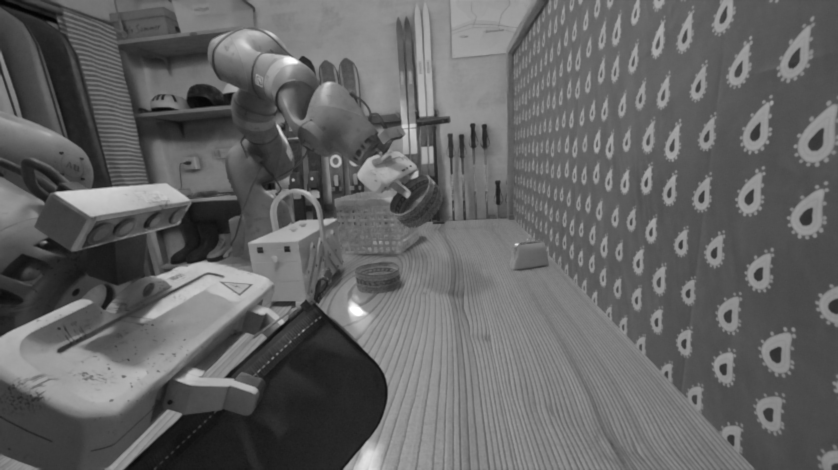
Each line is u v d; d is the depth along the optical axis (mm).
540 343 647
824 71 289
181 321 242
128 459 447
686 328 479
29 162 216
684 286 479
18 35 1243
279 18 2191
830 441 297
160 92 2381
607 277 723
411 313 808
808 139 305
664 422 447
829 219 290
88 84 1702
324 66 2148
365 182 805
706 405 446
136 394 179
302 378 248
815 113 298
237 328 293
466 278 1010
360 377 269
